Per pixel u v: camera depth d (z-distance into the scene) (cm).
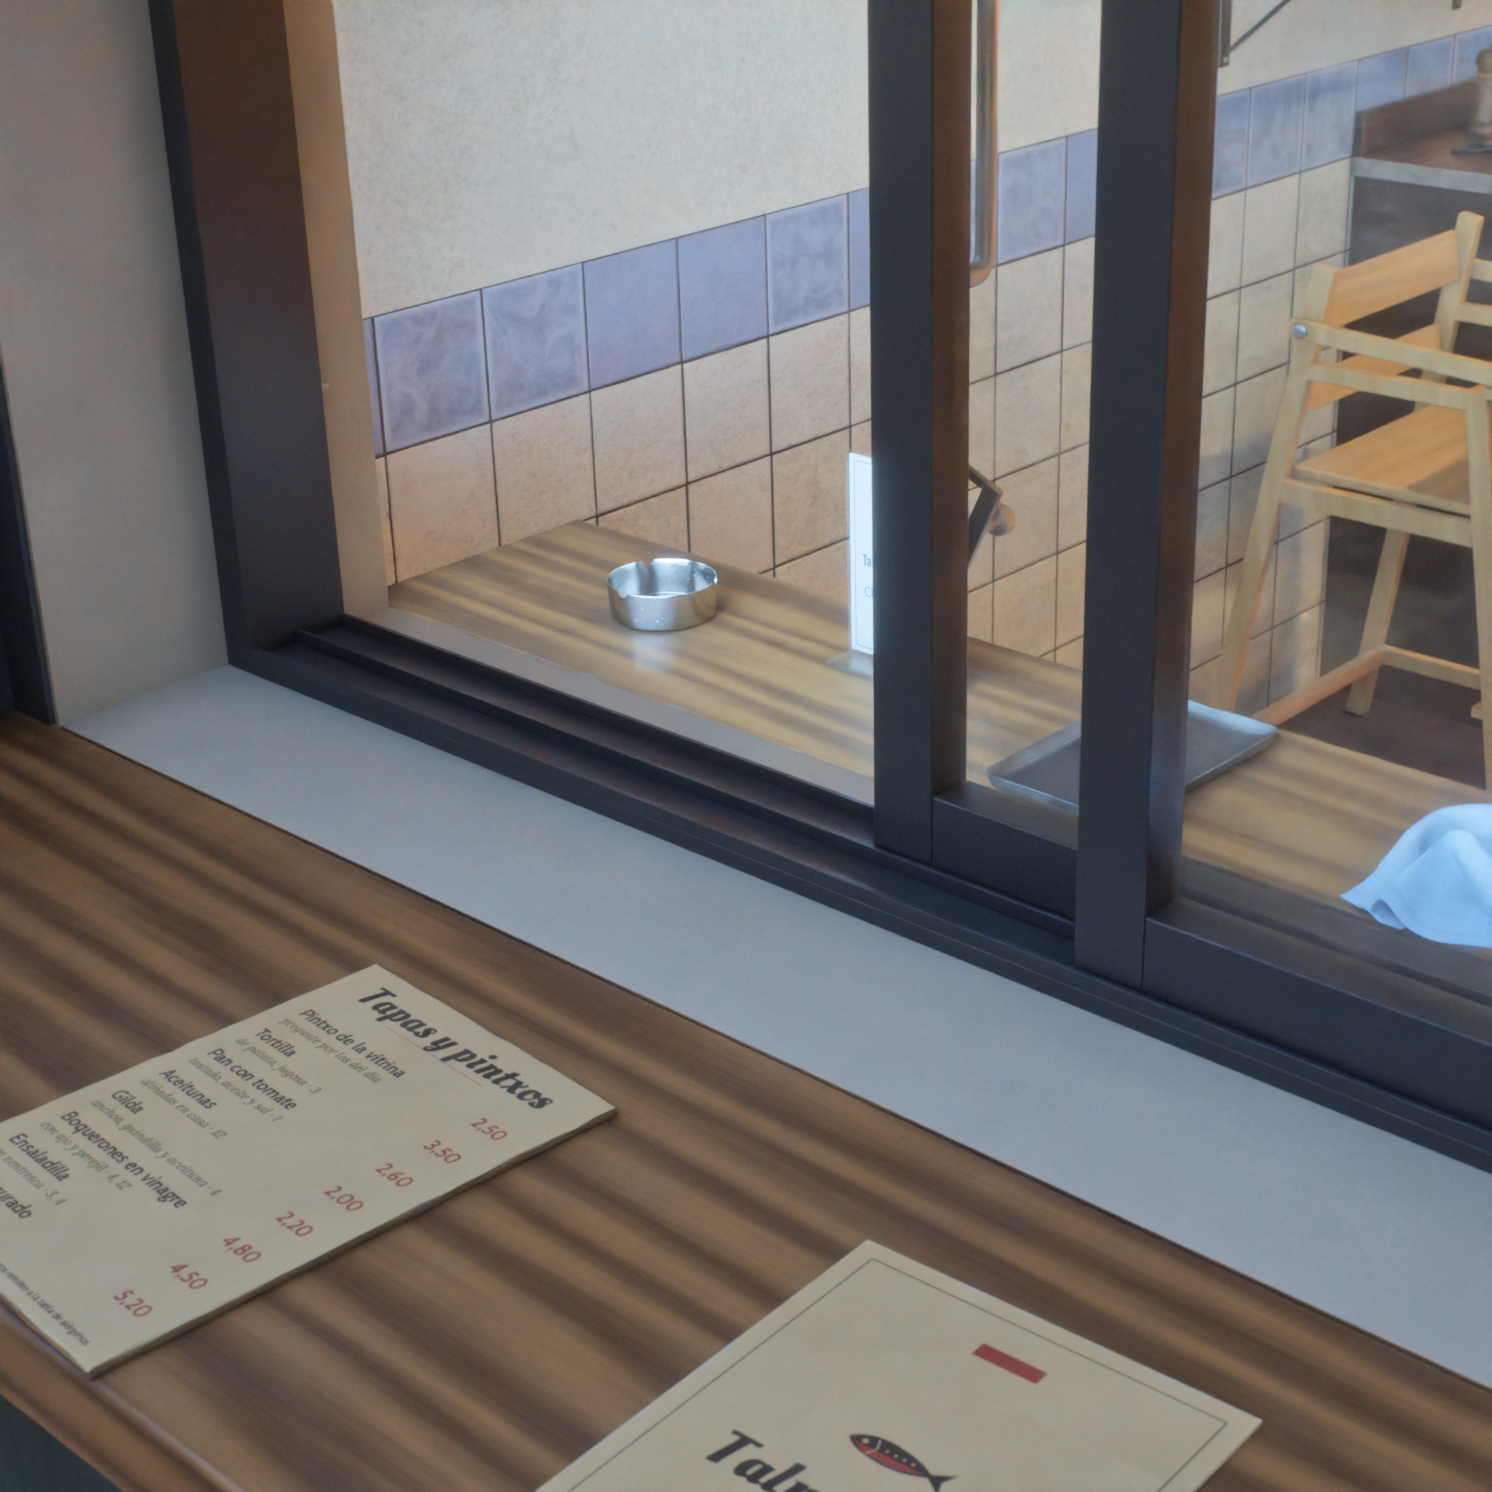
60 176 166.8
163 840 160.5
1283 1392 107.8
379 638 188.0
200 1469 105.7
